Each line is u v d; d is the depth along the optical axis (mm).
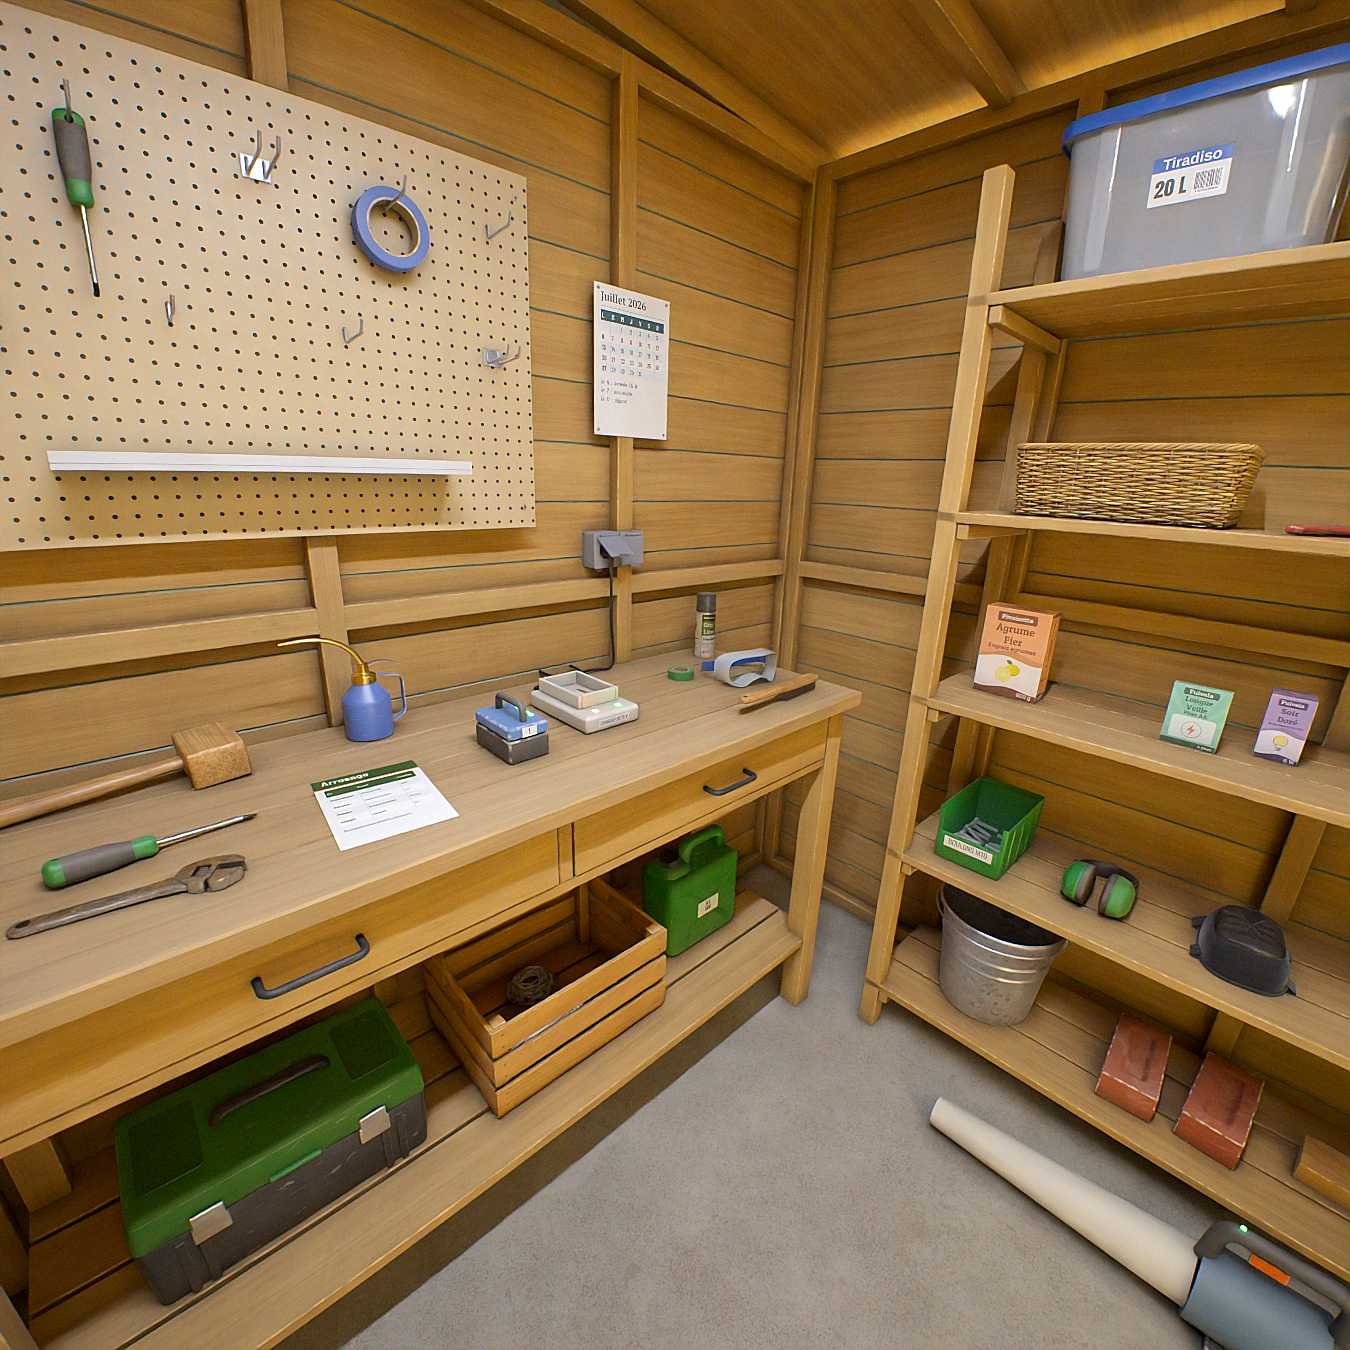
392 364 1016
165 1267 783
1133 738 1115
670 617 1681
